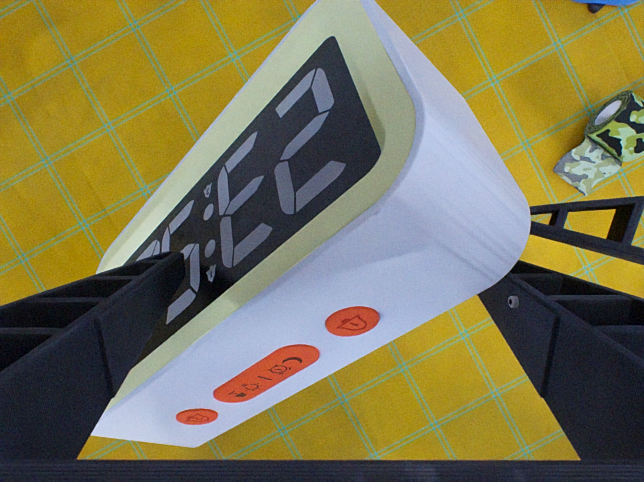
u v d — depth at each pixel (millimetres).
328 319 104
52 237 492
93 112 482
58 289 95
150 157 486
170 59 479
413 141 77
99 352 82
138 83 480
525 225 99
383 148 82
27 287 496
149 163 487
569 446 515
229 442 511
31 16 474
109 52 478
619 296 87
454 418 511
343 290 96
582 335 72
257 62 480
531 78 483
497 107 485
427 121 77
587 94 485
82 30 476
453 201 83
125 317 91
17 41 476
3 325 84
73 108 482
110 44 477
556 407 81
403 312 106
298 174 107
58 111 482
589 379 71
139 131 484
